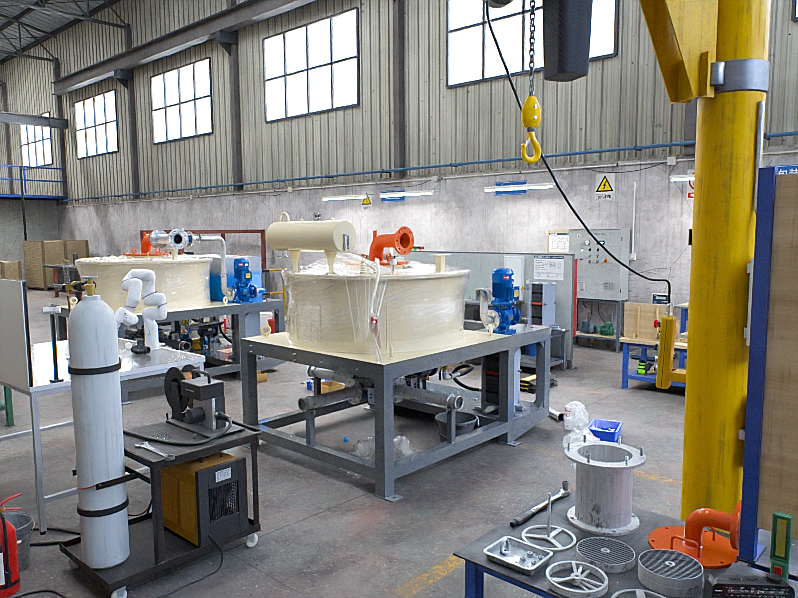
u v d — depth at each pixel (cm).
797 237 174.1
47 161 2352.5
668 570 206.6
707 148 259.2
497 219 1074.4
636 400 669.5
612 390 711.6
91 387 309.3
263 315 1113.1
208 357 822.3
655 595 202.2
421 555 354.0
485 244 1094.7
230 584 326.4
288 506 418.3
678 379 283.8
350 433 567.9
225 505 358.4
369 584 325.4
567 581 210.8
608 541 232.6
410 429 577.9
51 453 522.3
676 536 228.3
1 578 314.4
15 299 370.3
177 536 354.6
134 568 321.2
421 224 1185.4
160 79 1770.7
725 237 257.3
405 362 433.4
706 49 248.5
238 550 361.1
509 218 1058.7
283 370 826.7
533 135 236.3
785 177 174.8
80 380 308.7
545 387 574.7
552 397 684.0
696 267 267.4
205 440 337.2
